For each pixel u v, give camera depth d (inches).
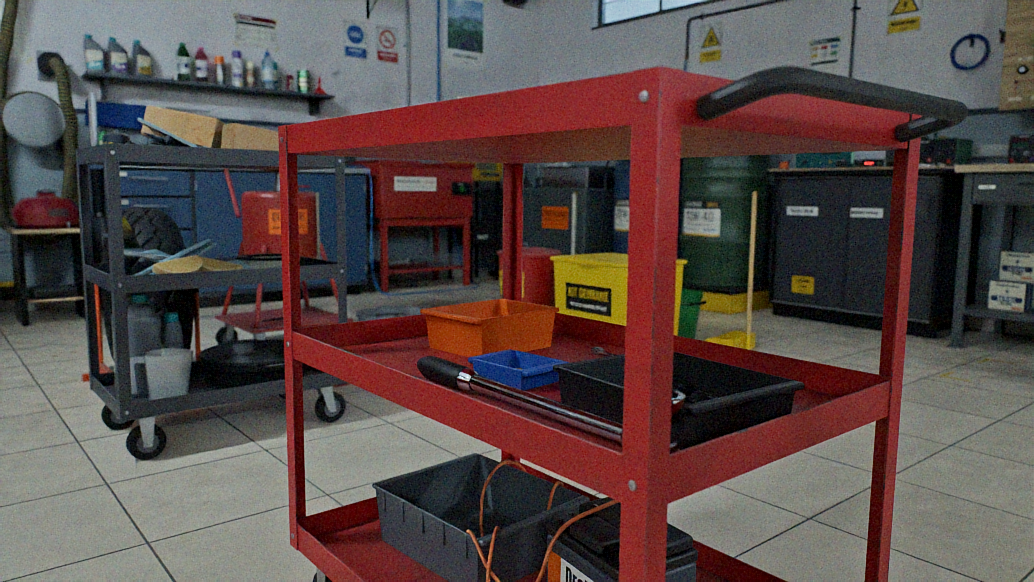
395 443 87.08
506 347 49.27
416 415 98.02
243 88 197.99
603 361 39.55
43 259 179.58
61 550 60.58
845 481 76.94
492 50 258.14
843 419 34.38
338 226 91.10
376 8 228.73
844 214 166.17
